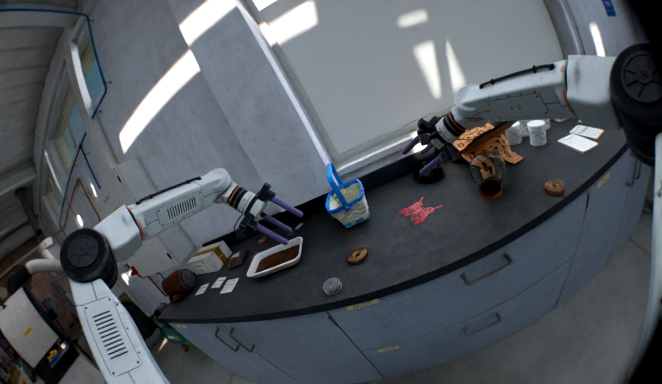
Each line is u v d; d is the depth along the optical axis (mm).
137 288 1925
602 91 65
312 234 892
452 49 794
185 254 1254
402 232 607
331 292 524
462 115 389
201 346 870
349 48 891
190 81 915
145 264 1258
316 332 611
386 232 650
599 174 236
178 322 738
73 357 737
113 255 275
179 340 1462
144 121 1038
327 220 941
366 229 725
